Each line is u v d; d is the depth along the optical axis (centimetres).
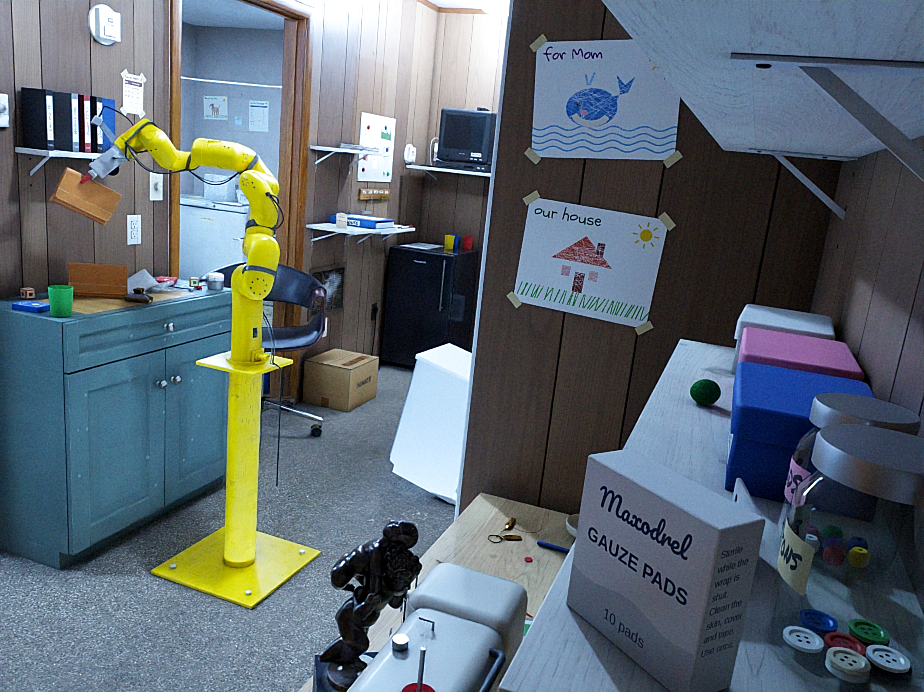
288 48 388.7
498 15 461.8
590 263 152.3
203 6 616.1
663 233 146.2
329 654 93.3
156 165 305.3
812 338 85.1
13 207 249.7
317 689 91.3
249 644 224.4
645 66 141.5
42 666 206.6
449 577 76.3
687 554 32.8
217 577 254.4
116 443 257.4
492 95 521.2
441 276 502.9
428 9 508.9
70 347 232.1
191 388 288.8
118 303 261.0
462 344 545.1
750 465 56.5
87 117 256.3
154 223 309.9
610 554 37.0
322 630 234.4
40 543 252.2
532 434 164.0
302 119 394.2
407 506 323.0
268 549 275.2
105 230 287.0
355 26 426.9
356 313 489.6
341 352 457.5
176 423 284.1
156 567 256.6
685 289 146.9
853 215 105.0
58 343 231.8
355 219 430.5
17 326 236.5
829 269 121.5
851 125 65.7
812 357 75.0
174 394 280.2
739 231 141.5
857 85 42.8
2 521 256.8
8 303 245.7
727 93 52.4
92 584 245.6
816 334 88.7
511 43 149.5
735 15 28.6
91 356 240.4
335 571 90.2
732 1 26.6
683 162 142.6
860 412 44.7
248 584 252.3
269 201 234.3
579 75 146.0
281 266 396.5
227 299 299.5
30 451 245.3
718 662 33.7
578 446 160.8
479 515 156.6
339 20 410.7
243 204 687.2
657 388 83.9
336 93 420.8
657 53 39.0
